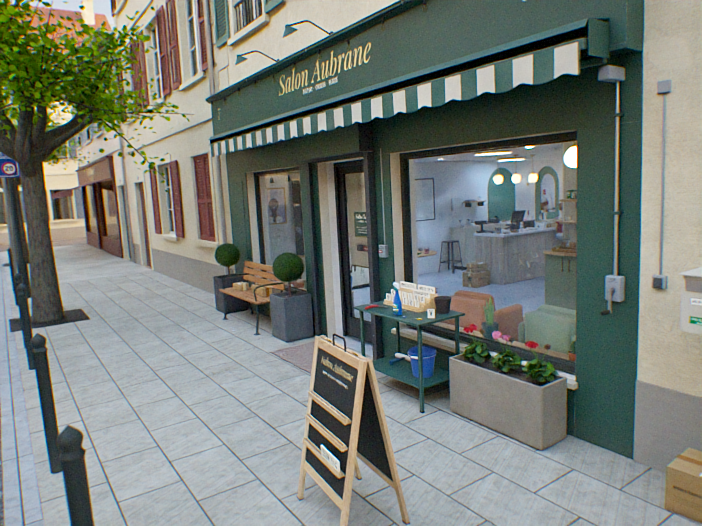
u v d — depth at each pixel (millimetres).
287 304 6397
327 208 6356
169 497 3241
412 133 4765
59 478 3518
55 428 3568
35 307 8179
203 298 9512
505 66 3327
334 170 6345
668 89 2930
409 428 4016
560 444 3639
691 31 2814
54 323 8116
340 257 6466
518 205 12477
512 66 3283
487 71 3450
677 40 2878
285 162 6848
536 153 9551
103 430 4236
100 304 9447
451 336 4854
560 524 2788
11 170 8844
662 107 2989
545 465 3381
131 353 6341
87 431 4236
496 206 12008
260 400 4703
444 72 4099
